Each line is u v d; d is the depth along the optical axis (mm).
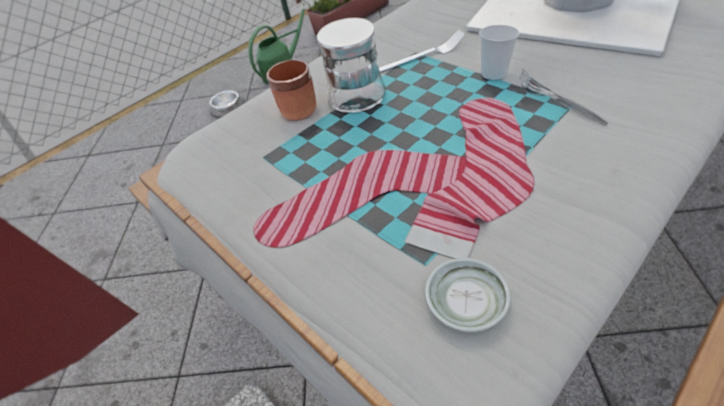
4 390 257
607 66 797
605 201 578
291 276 572
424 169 678
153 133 2269
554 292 503
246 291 600
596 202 580
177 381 1317
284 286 564
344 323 514
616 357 1170
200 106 2385
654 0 907
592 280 504
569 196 599
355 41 724
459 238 578
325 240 612
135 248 1716
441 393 444
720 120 660
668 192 577
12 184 2141
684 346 1163
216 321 1433
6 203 2042
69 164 2188
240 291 613
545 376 442
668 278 1302
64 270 266
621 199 575
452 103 789
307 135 787
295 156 751
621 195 579
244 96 2389
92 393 1323
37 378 268
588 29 867
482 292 511
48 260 257
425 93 823
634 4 908
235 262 611
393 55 939
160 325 1454
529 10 958
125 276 1628
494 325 468
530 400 428
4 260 237
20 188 2109
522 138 692
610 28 857
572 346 461
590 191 596
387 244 592
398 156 708
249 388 1194
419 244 580
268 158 758
